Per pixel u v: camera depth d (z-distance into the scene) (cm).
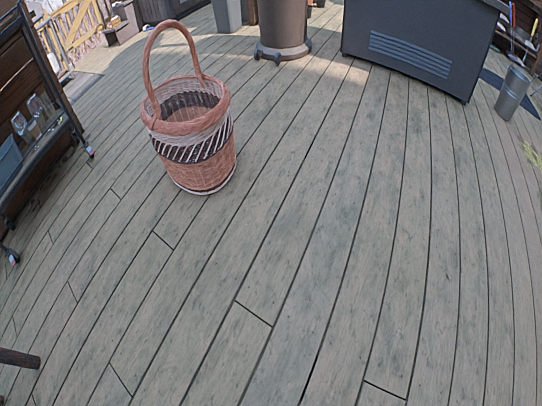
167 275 69.0
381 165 89.9
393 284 63.4
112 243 76.2
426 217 75.0
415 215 75.9
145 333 58.5
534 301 49.6
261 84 130.0
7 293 60.0
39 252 73.8
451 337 51.9
